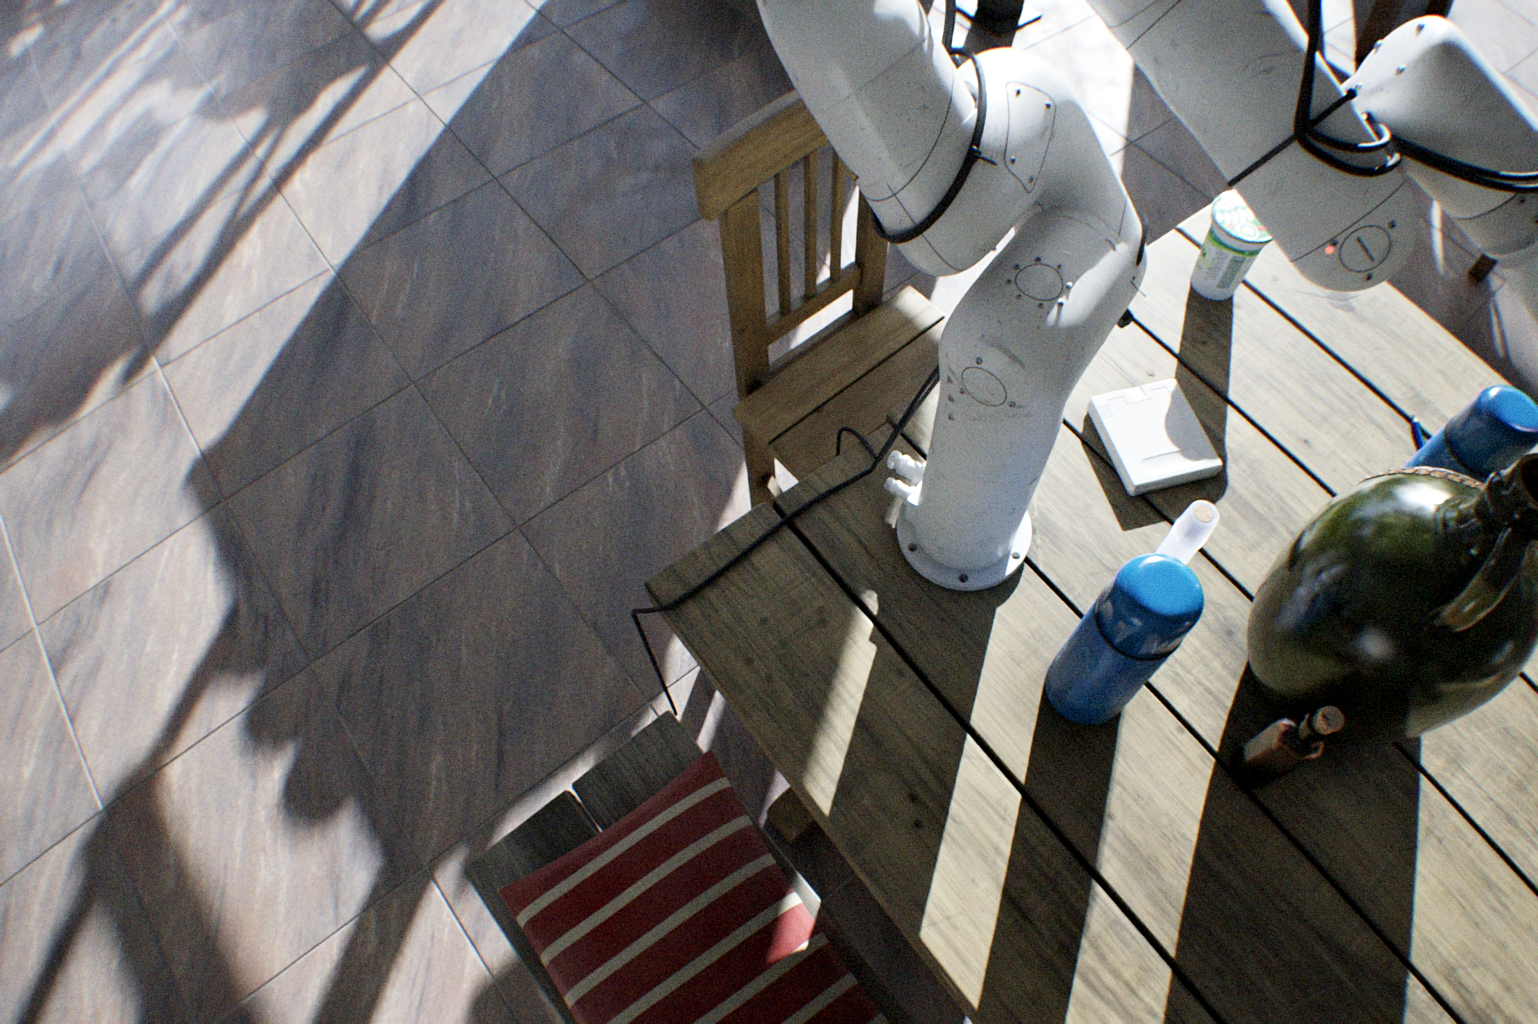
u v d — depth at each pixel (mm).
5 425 1836
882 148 500
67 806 1469
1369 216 465
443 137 2227
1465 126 460
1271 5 443
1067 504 856
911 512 816
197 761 1512
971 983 671
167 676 1581
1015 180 524
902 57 473
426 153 2200
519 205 2113
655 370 1892
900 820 724
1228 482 868
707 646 789
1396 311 973
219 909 1403
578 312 1961
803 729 757
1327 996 663
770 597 810
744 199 1036
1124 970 674
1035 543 837
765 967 904
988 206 519
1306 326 959
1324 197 463
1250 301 973
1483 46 2521
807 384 1315
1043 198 595
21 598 1648
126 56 2458
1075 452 882
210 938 1382
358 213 2106
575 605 1654
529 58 2373
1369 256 480
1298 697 678
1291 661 666
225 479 1769
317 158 2201
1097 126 2255
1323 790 735
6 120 2355
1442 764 744
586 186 2138
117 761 1508
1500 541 511
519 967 1379
